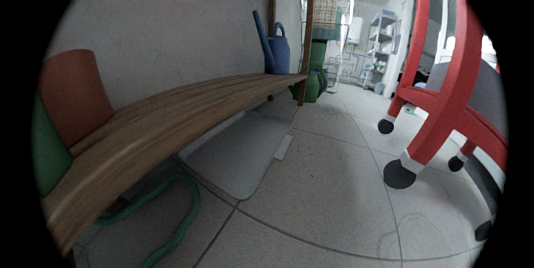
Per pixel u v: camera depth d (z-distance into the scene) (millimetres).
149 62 126
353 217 135
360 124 421
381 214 127
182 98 87
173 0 102
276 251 108
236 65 347
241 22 286
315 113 496
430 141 87
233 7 230
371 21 1356
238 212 151
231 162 237
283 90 900
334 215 143
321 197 171
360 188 177
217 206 156
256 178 205
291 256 102
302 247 110
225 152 263
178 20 135
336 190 180
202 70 240
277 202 168
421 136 103
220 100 70
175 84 190
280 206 162
